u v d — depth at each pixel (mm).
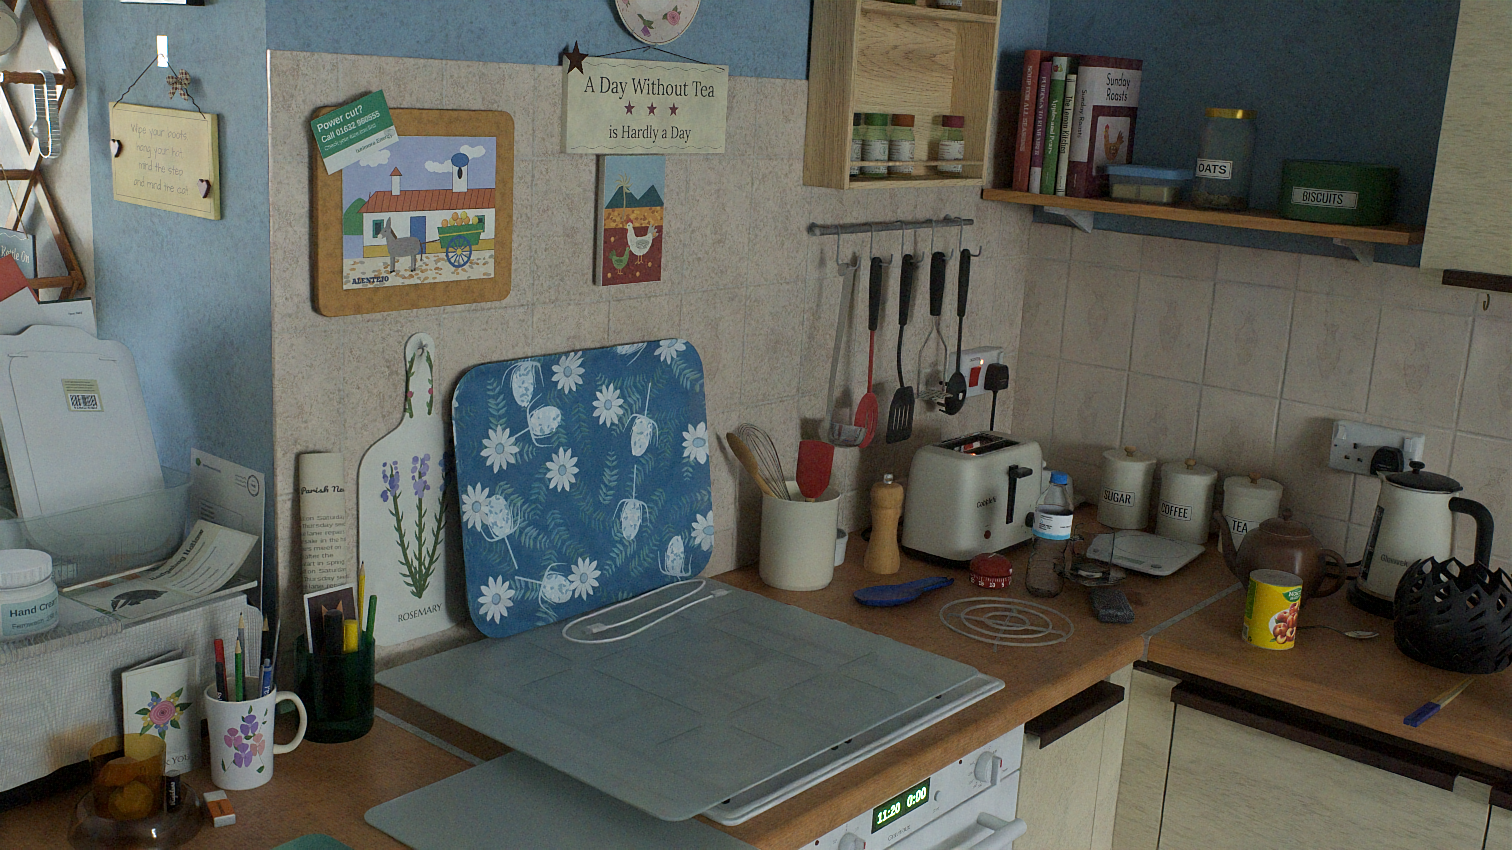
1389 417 2614
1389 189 2460
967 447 2599
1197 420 2841
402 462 1911
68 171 2012
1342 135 2608
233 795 1644
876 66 2517
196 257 1828
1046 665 2150
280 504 1791
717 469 2403
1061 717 2144
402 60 1806
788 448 2536
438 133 1841
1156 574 2542
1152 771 2343
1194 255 2801
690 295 2277
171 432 1924
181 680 1664
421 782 1698
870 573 2508
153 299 1907
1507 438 2497
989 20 2605
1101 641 2257
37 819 1571
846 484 2687
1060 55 2798
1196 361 2826
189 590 1743
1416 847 2096
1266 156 2698
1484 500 2533
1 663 1525
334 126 1725
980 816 2032
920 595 2414
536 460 2066
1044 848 2216
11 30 1964
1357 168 2428
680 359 2278
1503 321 2477
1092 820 2331
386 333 1862
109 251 1963
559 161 2026
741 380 2407
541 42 1975
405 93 1818
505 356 2017
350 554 1883
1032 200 2777
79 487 1783
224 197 1771
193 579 1768
